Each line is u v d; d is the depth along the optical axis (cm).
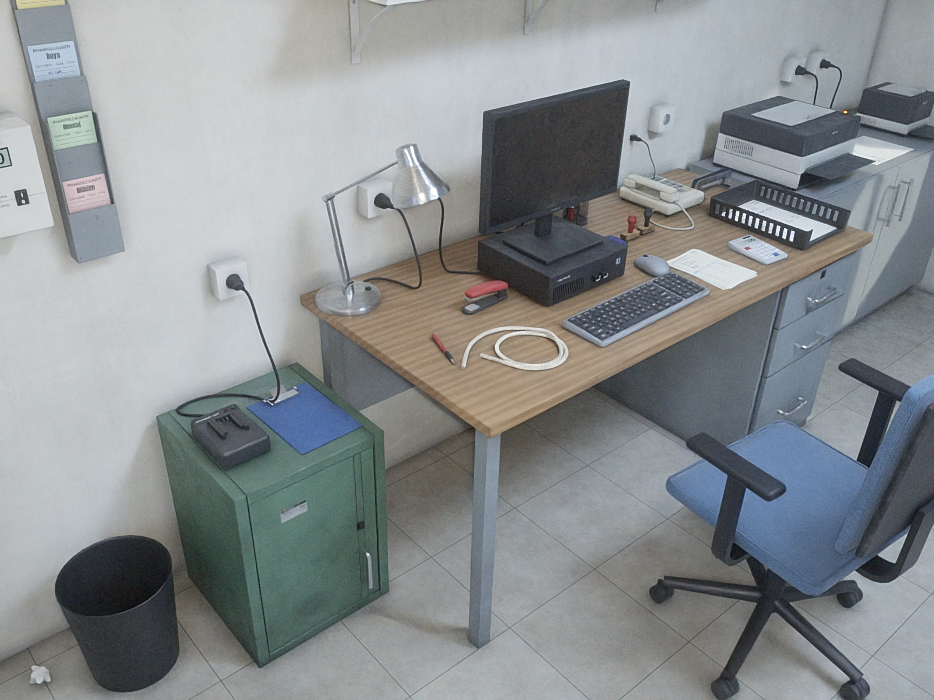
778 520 198.2
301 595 215.8
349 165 224.2
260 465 198.3
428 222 250.6
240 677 214.5
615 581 244.0
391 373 253.4
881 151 338.2
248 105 199.0
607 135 232.8
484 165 209.8
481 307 222.9
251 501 191.4
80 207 179.6
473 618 219.7
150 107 184.5
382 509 222.3
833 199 298.2
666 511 269.1
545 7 245.9
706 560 251.6
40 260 182.6
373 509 220.2
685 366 288.5
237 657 219.6
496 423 181.8
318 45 204.3
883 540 177.2
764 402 273.6
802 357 278.7
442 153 243.3
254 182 208.2
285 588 210.8
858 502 169.2
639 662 220.7
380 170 200.8
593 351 207.2
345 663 218.7
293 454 201.9
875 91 357.2
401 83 224.3
